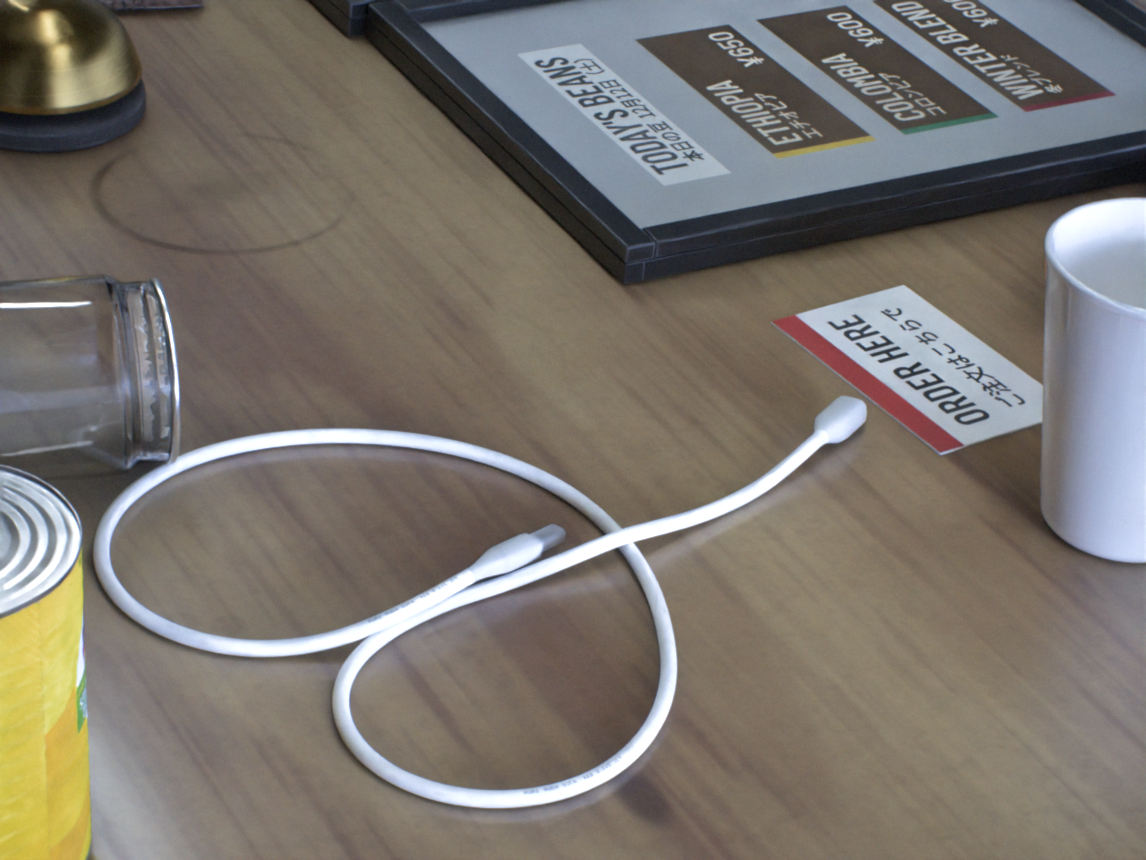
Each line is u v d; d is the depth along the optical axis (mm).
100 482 939
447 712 848
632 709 855
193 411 979
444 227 1101
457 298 1056
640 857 799
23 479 758
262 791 812
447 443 963
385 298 1052
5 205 1093
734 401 1007
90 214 1092
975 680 879
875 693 870
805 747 845
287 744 831
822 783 832
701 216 1085
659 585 910
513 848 799
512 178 1139
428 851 795
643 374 1019
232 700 846
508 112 1149
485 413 990
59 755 746
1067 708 870
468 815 809
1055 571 931
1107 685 881
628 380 1015
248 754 826
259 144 1150
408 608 873
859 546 936
